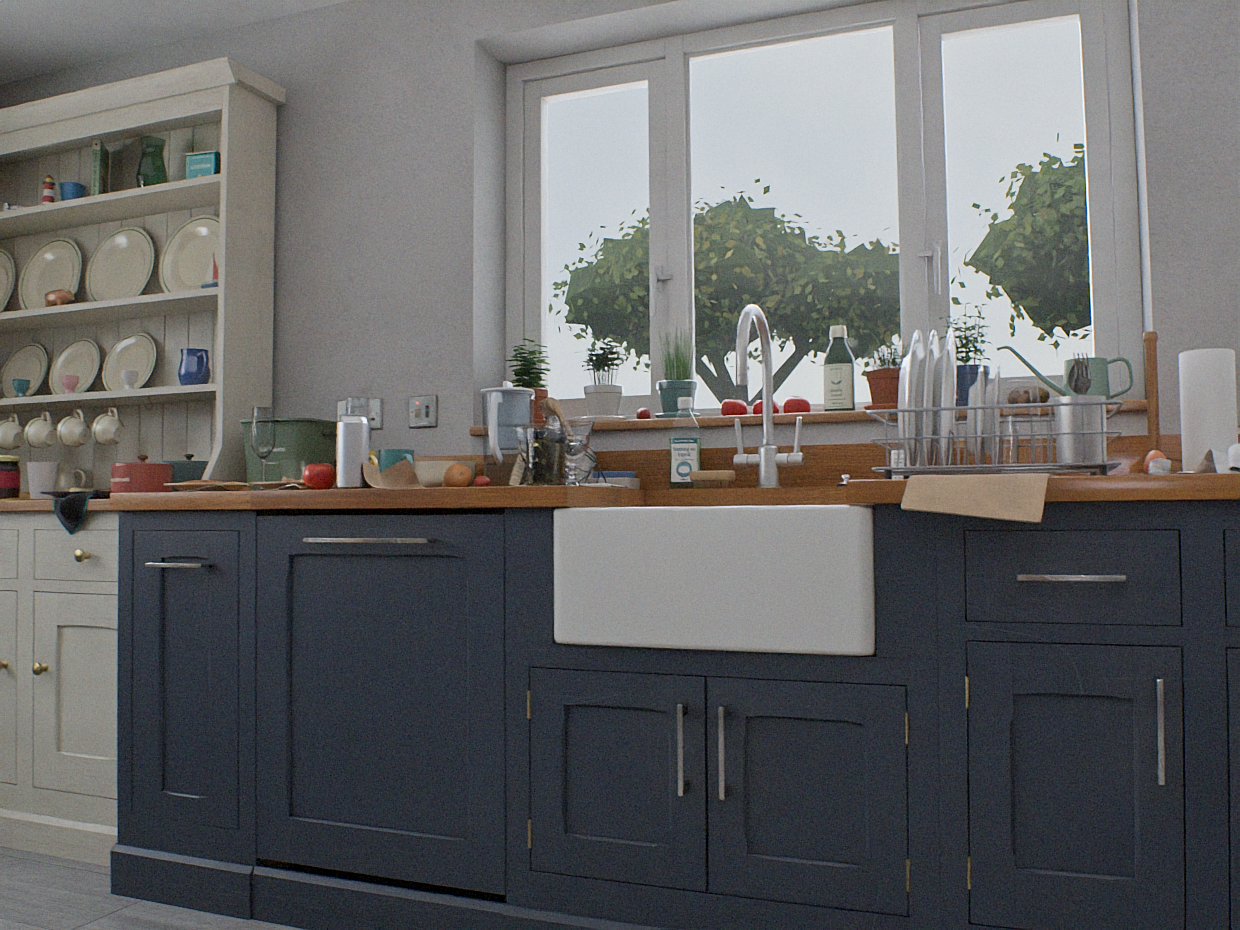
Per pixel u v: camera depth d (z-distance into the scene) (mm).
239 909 2227
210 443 3040
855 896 1781
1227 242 2139
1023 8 2487
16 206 3230
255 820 2244
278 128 3045
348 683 2182
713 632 1875
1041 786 1690
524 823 2012
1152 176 2196
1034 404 1767
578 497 2031
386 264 2886
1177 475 1607
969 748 1725
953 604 1744
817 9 2651
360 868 2143
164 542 2368
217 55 3144
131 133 3167
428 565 2123
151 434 3125
